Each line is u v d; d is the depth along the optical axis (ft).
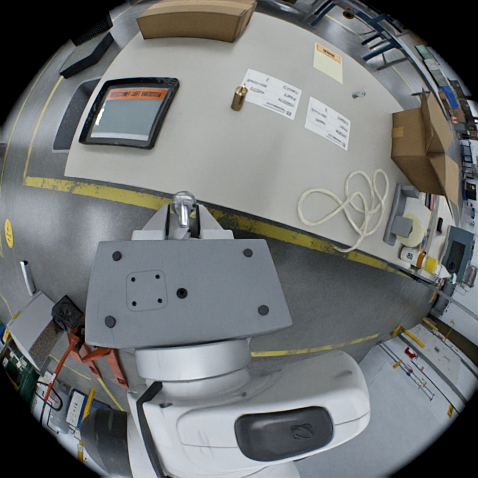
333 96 1.020
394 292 7.080
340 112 1.084
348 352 7.820
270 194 1.211
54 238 2.912
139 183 0.988
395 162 1.345
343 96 1.028
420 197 1.660
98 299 0.204
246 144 1.063
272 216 1.266
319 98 1.015
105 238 3.442
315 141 1.142
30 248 2.544
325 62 0.862
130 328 0.203
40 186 2.227
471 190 6.493
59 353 3.956
